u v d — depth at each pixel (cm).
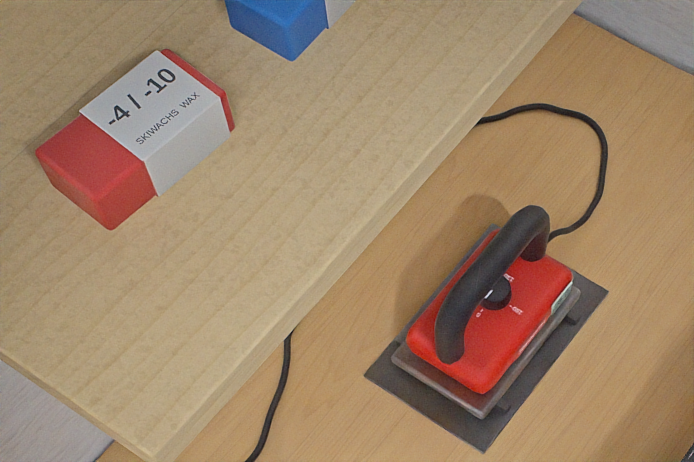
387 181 52.1
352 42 55.7
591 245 98.5
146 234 50.9
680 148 102.8
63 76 54.8
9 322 49.0
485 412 89.1
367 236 52.2
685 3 104.5
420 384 92.3
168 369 48.0
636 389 92.4
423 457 89.9
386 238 99.0
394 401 92.1
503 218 99.8
